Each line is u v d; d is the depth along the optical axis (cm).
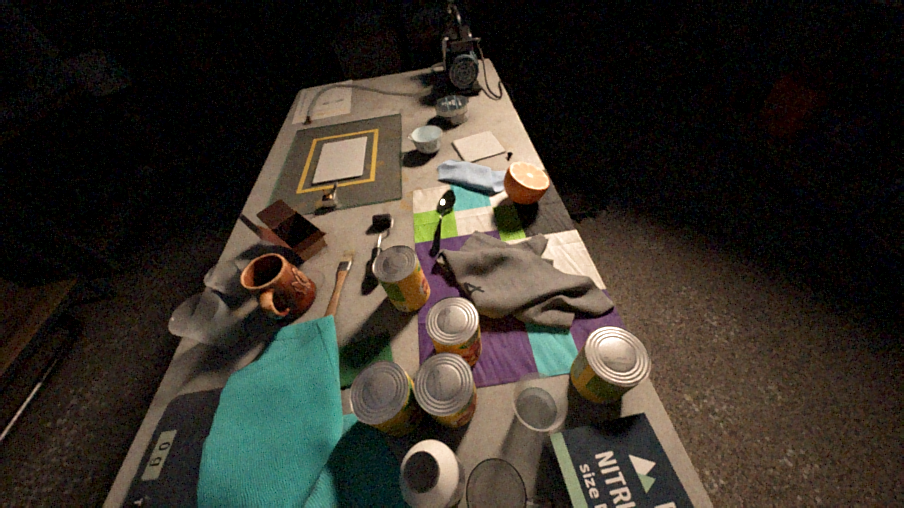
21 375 156.4
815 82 171.5
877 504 95.4
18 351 141.0
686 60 249.5
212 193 235.3
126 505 41.3
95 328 169.9
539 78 301.9
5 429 136.4
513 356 49.8
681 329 135.3
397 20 240.5
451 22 110.7
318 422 44.3
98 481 122.5
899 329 125.9
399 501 39.6
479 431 43.8
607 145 223.4
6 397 149.6
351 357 52.5
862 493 97.3
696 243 162.5
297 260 68.2
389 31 203.9
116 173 241.0
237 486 39.5
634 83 275.7
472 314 44.0
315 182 84.7
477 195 75.0
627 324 139.3
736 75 176.9
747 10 231.1
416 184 80.4
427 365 40.1
